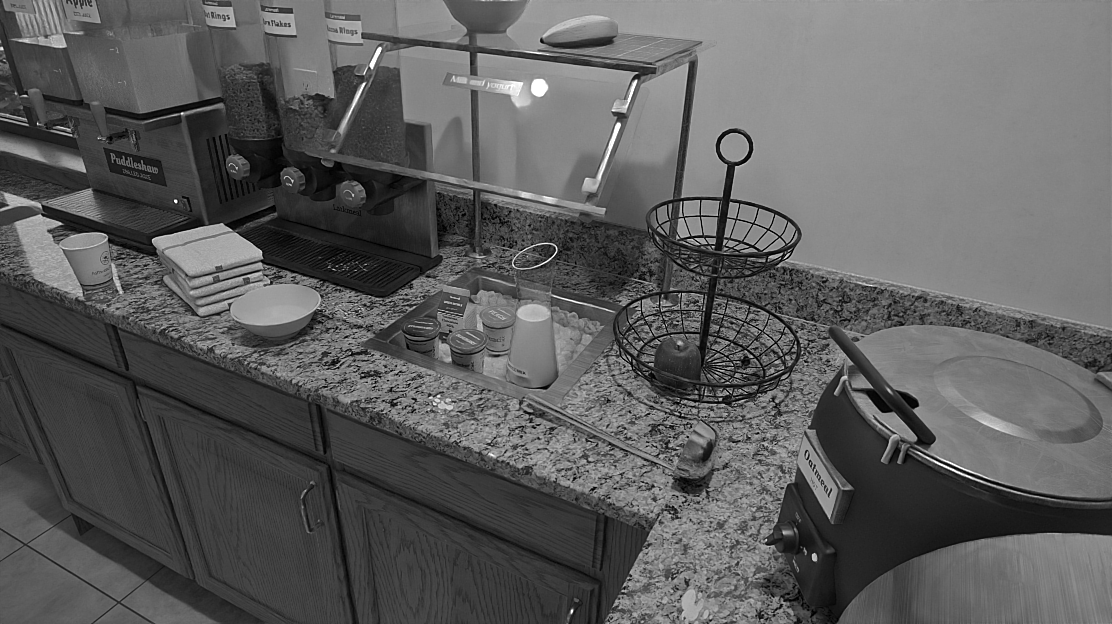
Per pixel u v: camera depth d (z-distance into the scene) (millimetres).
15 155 2378
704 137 1308
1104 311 1131
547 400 1086
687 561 822
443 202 1618
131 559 1914
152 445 1514
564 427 1033
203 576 1655
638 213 1436
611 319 1316
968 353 745
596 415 1061
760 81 1221
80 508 1839
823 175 1239
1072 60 1015
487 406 1072
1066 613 394
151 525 1671
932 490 601
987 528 581
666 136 1340
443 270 1482
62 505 1885
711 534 860
